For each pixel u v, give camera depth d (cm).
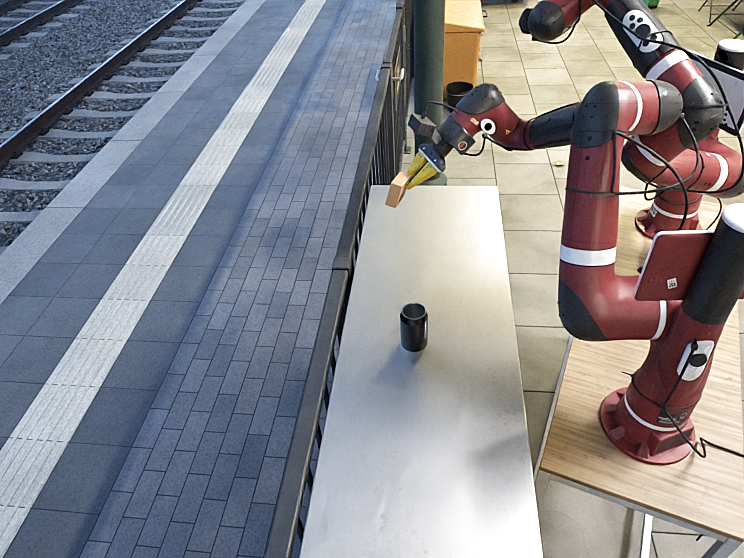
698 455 119.8
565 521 196.9
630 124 97.9
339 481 106.0
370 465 108.2
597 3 118.9
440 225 166.6
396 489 104.1
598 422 127.7
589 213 101.6
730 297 92.6
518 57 537.5
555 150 396.6
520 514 99.0
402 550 95.5
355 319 138.8
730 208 87.4
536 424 227.8
